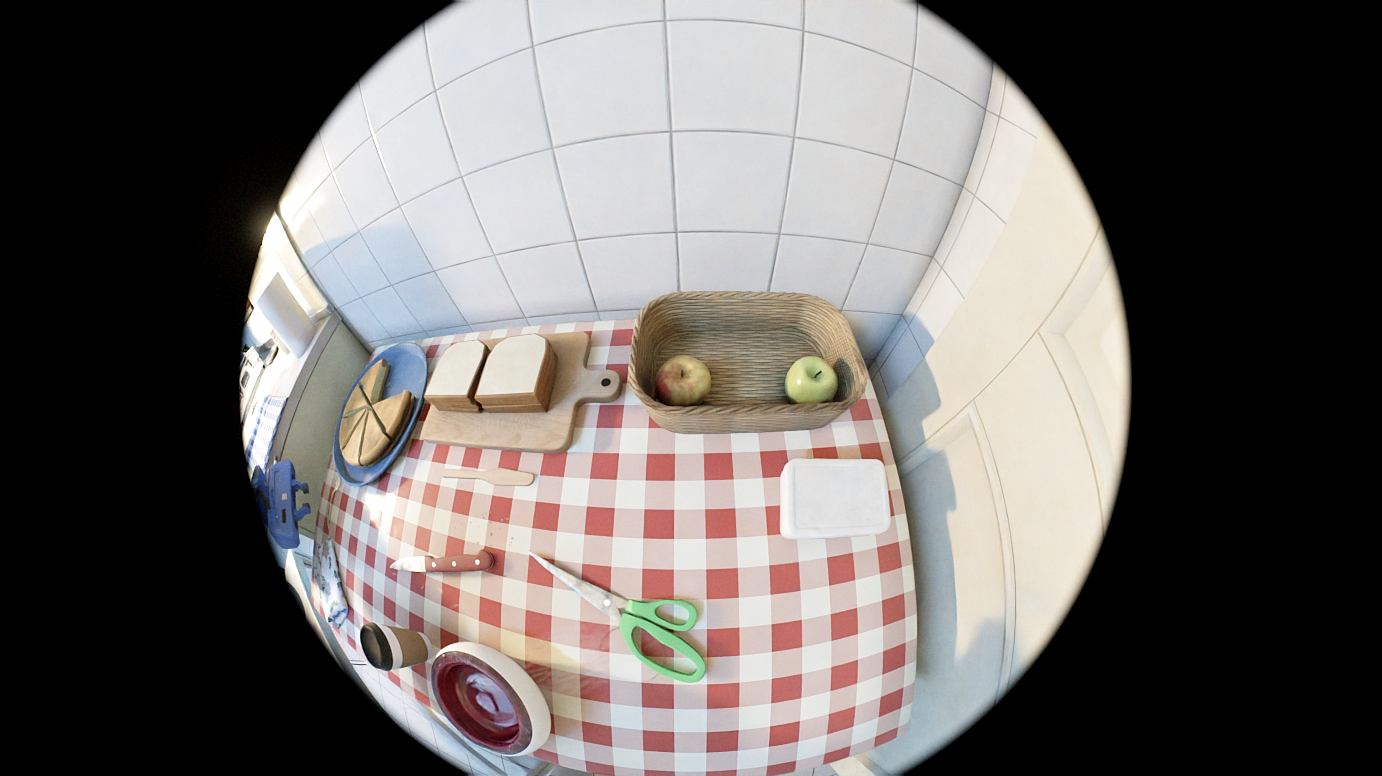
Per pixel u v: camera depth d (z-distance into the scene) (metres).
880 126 0.252
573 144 0.298
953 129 0.214
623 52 0.202
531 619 0.266
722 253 0.449
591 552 0.317
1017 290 0.201
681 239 0.429
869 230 0.391
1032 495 0.173
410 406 0.419
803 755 0.152
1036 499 0.165
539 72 0.206
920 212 0.345
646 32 0.181
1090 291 0.093
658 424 0.392
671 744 0.179
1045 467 0.161
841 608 0.266
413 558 0.282
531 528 0.330
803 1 0.128
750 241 0.429
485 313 0.532
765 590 0.288
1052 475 0.148
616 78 0.230
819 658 0.234
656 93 0.251
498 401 0.375
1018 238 0.179
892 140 0.264
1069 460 0.126
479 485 0.358
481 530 0.323
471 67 0.169
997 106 0.133
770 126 0.282
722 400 0.415
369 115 0.148
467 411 0.397
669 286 0.503
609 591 0.292
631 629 0.259
